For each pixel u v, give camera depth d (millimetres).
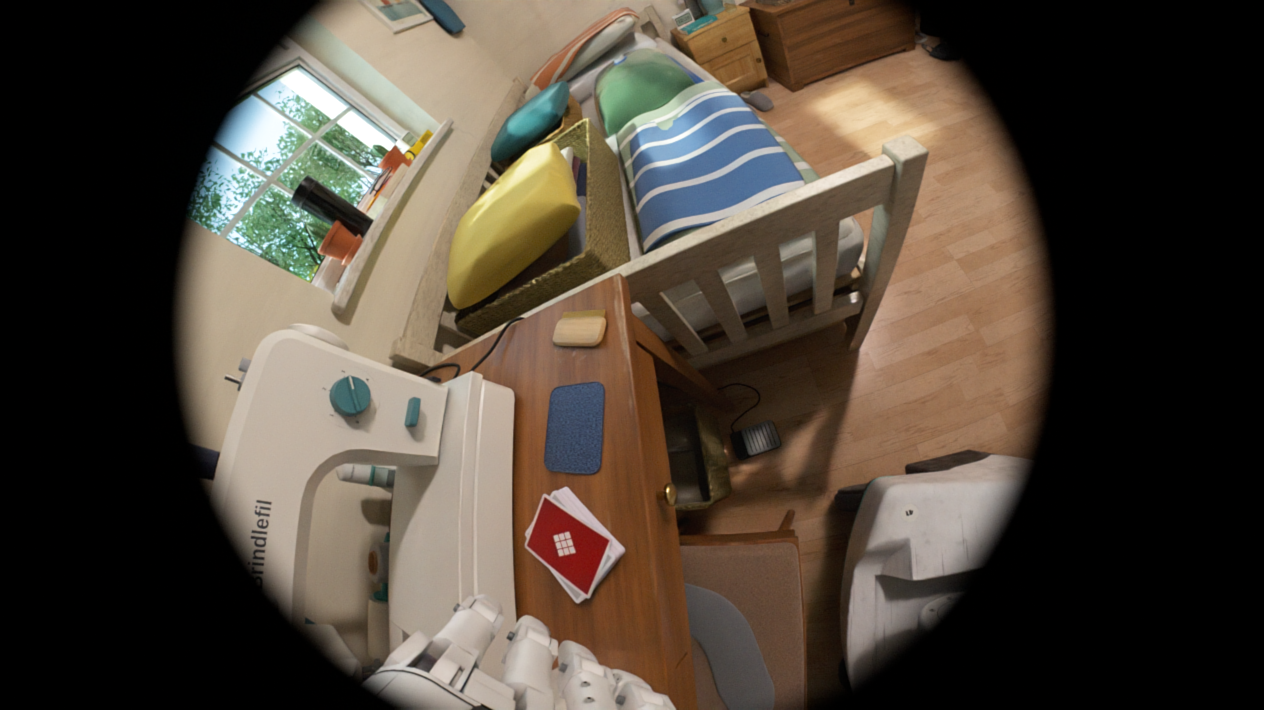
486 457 290
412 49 863
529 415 344
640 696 55
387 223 660
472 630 55
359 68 667
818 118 1153
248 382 151
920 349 652
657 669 160
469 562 222
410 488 300
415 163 748
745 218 353
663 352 466
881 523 340
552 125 927
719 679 293
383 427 239
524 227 511
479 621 61
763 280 465
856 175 286
